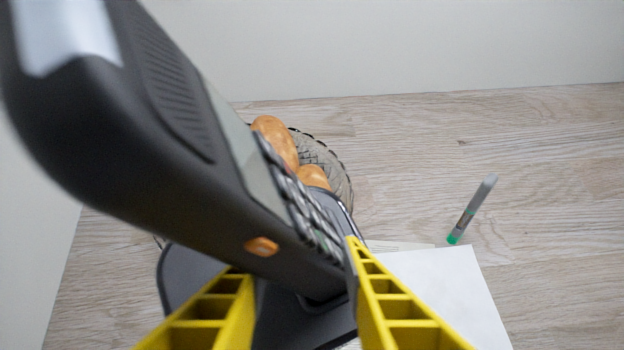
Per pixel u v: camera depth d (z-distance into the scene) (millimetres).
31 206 447
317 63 679
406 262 532
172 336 87
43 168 51
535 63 746
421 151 667
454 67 727
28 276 433
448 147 676
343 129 691
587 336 487
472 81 759
